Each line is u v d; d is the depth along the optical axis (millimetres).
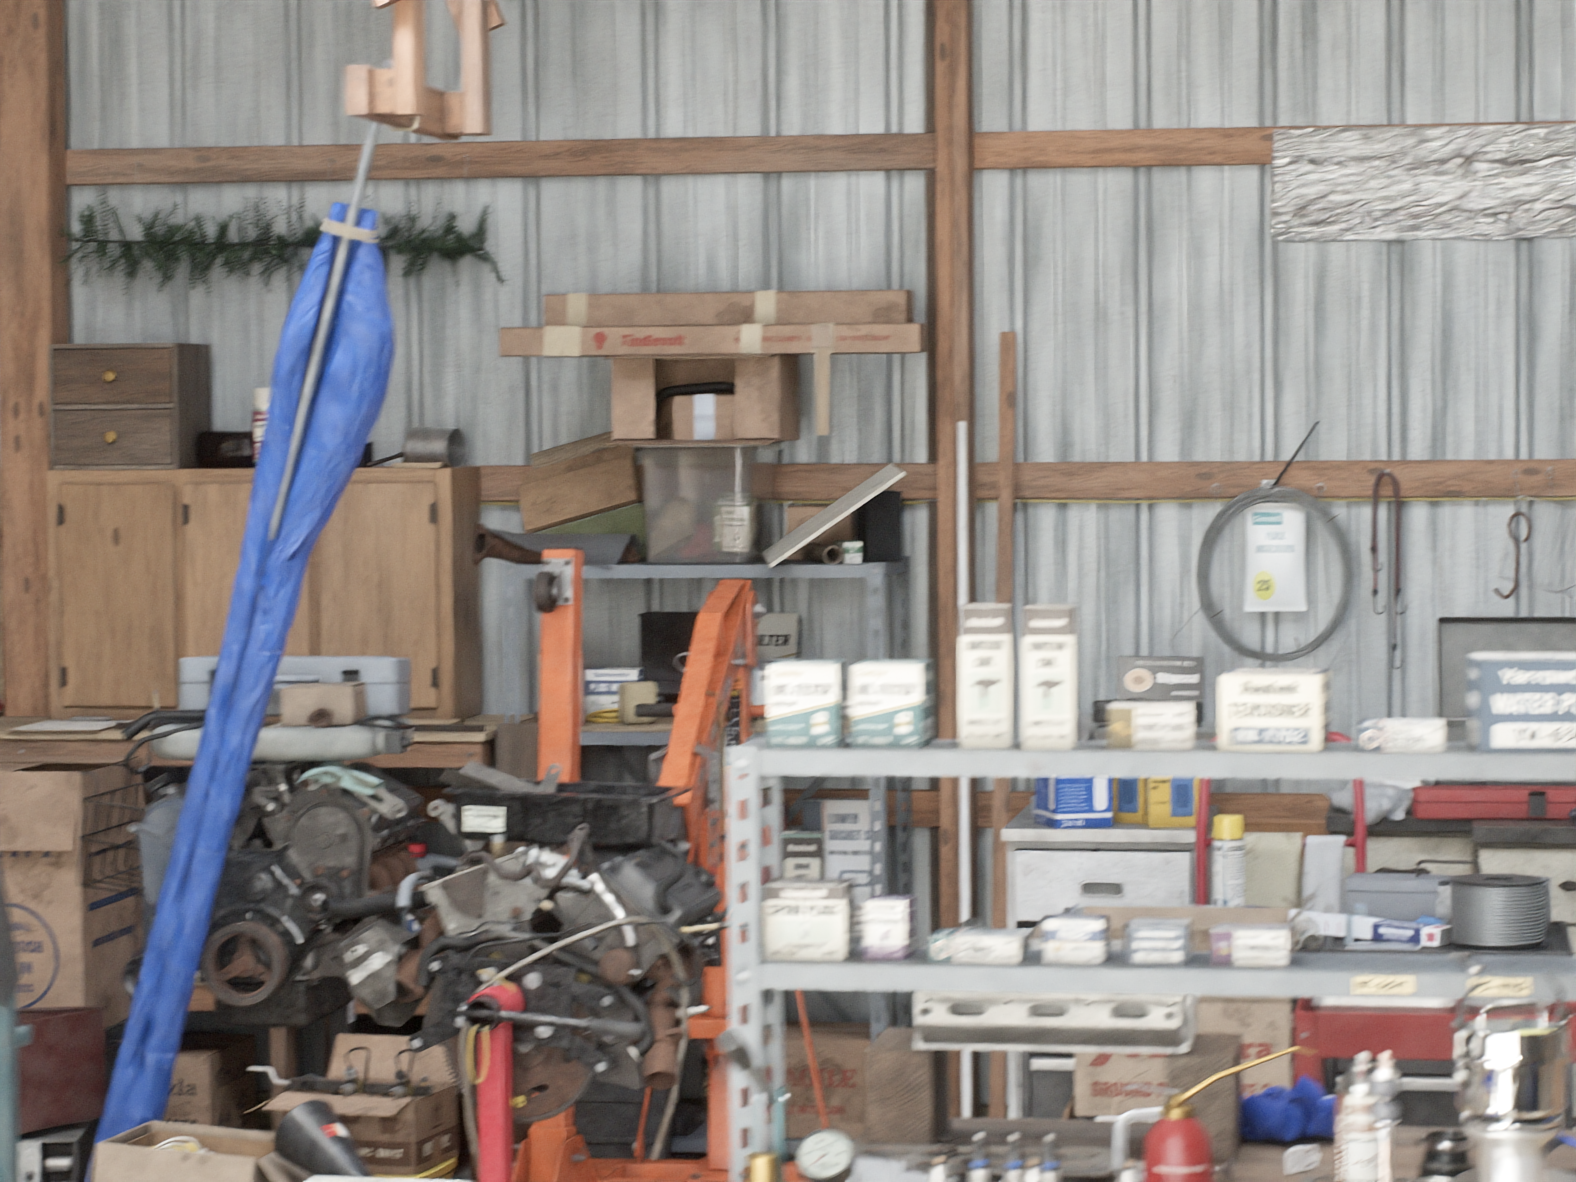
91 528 9830
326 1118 7580
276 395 7690
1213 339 9715
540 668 9496
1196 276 9715
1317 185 9622
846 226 9847
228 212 10099
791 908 4883
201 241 9958
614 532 9711
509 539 9489
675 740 8210
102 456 9825
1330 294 9665
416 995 7486
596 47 9928
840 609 9892
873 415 9857
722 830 8453
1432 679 9667
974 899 9756
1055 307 9775
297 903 8038
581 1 9929
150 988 7893
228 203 10097
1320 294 9669
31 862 9001
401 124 7524
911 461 9847
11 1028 5543
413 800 8318
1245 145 9643
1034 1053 8198
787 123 9859
